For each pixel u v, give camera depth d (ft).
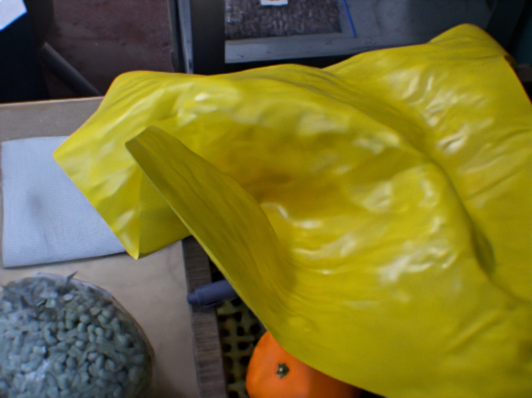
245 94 1.507
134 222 1.552
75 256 2.092
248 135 1.521
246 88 1.521
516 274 1.393
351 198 1.511
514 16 2.733
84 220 2.147
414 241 1.384
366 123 1.463
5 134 2.348
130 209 1.541
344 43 2.812
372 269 1.393
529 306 1.316
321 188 1.536
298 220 1.571
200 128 1.539
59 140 2.319
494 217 1.527
